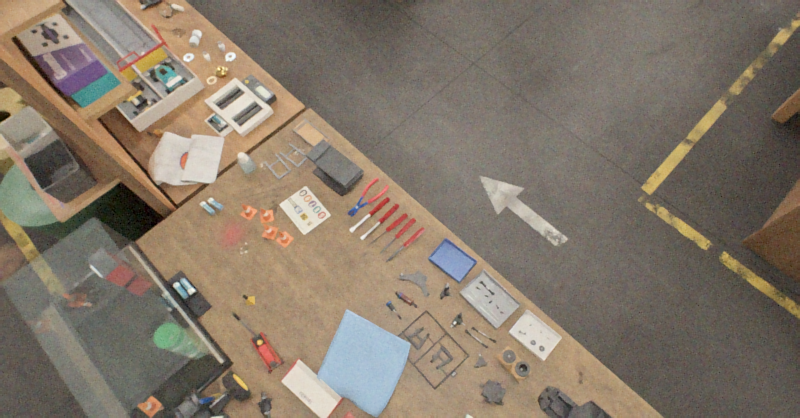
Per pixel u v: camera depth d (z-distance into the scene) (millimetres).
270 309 1241
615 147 2290
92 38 1683
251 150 1489
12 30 878
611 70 2490
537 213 2151
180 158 1452
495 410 1126
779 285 1987
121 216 1859
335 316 1230
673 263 2038
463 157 2283
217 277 1281
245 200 1378
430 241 1313
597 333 1920
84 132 1045
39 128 1341
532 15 2667
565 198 2180
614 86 2445
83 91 1080
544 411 1120
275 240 1323
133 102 1538
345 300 1247
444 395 1143
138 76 1605
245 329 1220
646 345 1895
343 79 2500
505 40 2592
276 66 2547
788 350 1875
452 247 1301
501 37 2602
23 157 1243
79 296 1069
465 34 2616
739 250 2056
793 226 1820
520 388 1146
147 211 2074
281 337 1210
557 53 2546
